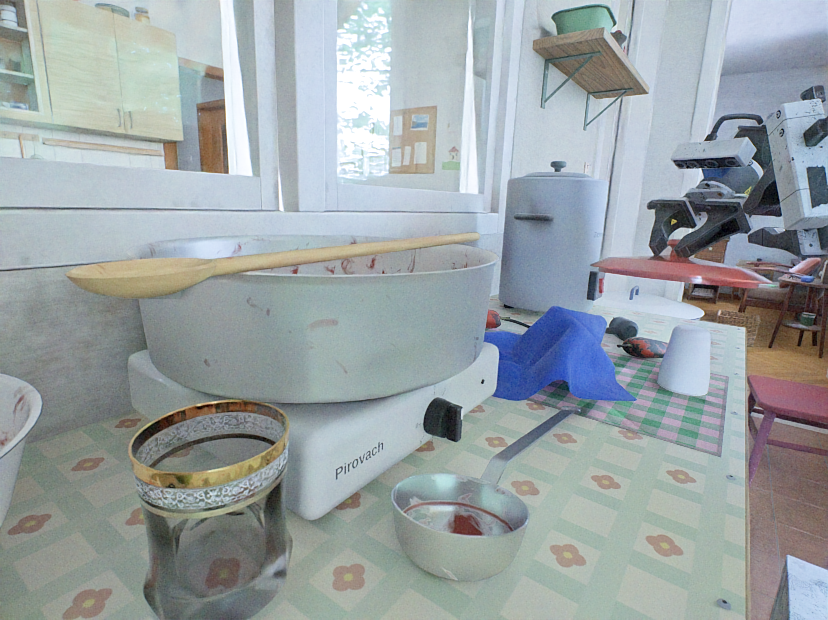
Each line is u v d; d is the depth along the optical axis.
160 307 0.304
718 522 0.324
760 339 3.759
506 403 0.506
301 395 0.293
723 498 0.351
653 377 0.598
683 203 0.582
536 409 0.494
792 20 3.688
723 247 5.046
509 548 0.242
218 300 0.278
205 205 0.523
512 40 1.020
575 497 0.346
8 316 0.378
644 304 1.251
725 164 0.540
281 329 0.279
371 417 0.314
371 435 0.313
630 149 2.390
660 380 0.568
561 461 0.394
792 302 3.704
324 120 0.620
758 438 1.681
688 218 0.593
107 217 0.427
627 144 2.395
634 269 0.520
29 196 0.394
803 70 4.827
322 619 0.238
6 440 0.272
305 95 0.587
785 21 3.712
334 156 0.672
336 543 0.291
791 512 1.575
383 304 0.288
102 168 0.435
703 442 0.433
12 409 0.273
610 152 2.450
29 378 0.396
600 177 2.483
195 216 0.495
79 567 0.265
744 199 0.542
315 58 0.591
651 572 0.277
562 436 0.438
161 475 0.201
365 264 0.579
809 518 1.547
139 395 0.401
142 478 0.206
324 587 0.257
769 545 1.413
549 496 0.346
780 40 4.117
